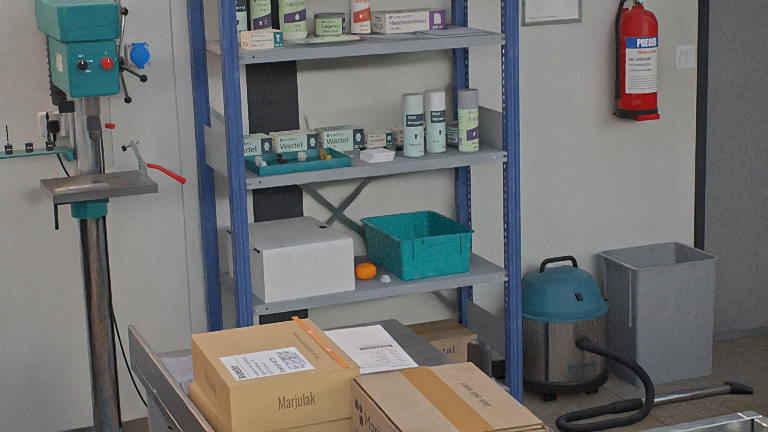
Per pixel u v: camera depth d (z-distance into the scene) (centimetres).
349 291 449.4
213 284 474.4
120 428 455.0
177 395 254.7
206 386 244.7
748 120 554.1
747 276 568.9
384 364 286.8
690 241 548.5
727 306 568.3
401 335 305.2
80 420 472.9
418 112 450.6
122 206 463.6
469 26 496.3
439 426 204.8
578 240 529.9
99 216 432.9
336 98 483.4
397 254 459.4
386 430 210.2
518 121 457.3
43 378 465.4
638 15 503.3
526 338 498.4
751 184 560.7
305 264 442.6
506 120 456.5
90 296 438.8
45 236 456.3
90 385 448.7
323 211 489.9
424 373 227.2
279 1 451.0
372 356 292.0
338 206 491.6
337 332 308.6
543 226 523.2
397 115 493.0
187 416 248.6
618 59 507.9
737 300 569.5
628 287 509.5
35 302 459.4
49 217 455.6
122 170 461.3
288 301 440.9
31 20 441.4
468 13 495.1
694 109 537.2
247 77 470.1
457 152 459.9
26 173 450.2
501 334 483.7
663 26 525.0
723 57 544.1
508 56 451.4
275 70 473.1
